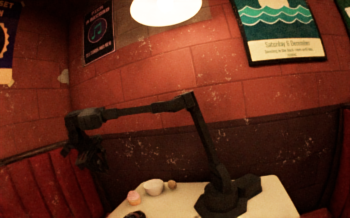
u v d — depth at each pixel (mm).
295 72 533
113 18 765
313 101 518
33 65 641
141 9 466
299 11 455
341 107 458
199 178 731
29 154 518
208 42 638
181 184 724
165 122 746
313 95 515
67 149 383
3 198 292
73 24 884
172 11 521
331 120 489
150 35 713
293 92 549
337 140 465
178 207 535
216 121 674
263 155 624
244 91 621
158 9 505
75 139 362
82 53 869
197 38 649
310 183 549
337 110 470
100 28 802
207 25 626
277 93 575
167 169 776
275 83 572
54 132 790
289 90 554
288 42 510
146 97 760
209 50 642
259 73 590
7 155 440
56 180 630
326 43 444
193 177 739
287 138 580
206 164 711
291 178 586
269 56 551
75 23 876
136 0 401
